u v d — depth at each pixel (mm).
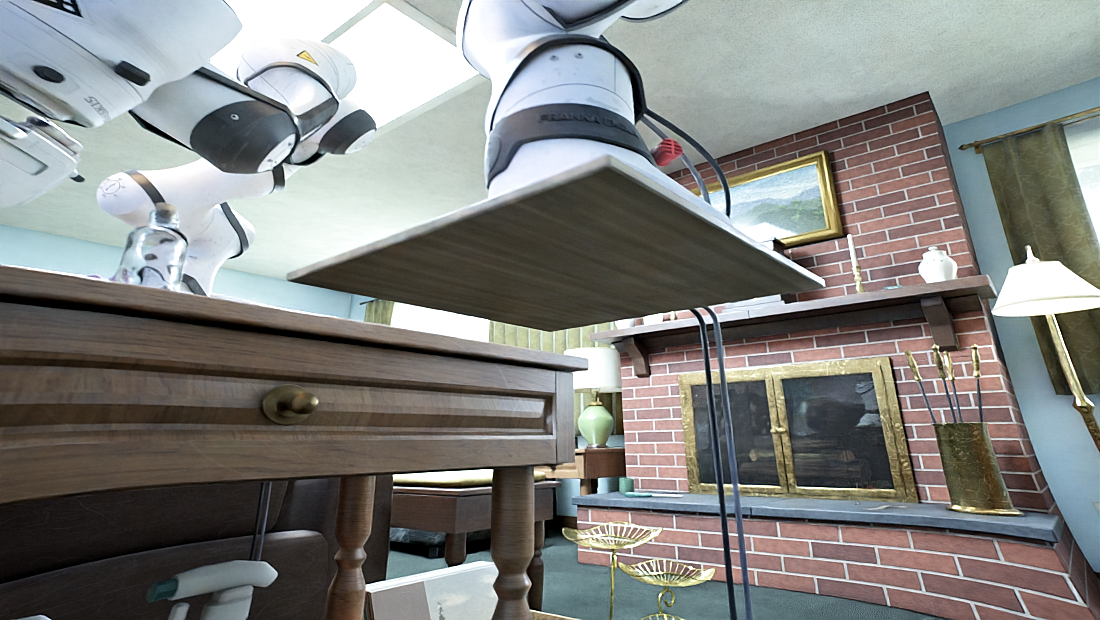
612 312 529
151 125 608
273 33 2238
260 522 1229
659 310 524
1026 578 1718
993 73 2544
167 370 436
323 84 752
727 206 566
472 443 631
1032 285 1936
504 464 659
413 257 369
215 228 1030
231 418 461
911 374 2339
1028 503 2048
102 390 402
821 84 2569
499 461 655
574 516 3647
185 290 957
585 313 532
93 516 1030
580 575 2337
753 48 2330
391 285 432
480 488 1477
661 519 2398
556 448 731
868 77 2526
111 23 481
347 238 4368
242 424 469
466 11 559
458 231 325
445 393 628
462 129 2893
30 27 460
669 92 2613
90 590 995
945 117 2851
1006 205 2627
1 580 990
